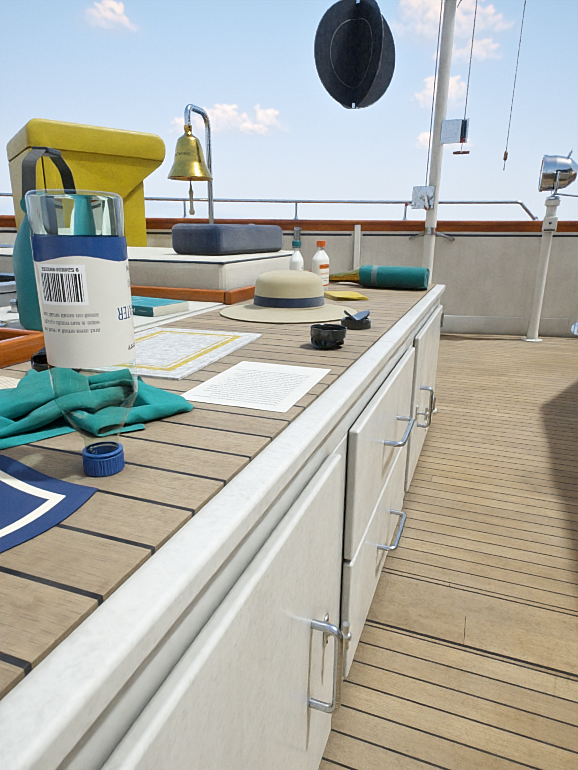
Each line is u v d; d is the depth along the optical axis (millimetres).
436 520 1514
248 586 425
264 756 506
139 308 1270
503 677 987
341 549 829
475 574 1279
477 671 1000
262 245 1905
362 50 3250
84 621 291
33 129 2537
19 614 289
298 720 616
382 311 1375
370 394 917
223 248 1695
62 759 237
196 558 347
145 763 298
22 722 233
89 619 293
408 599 1188
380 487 1028
